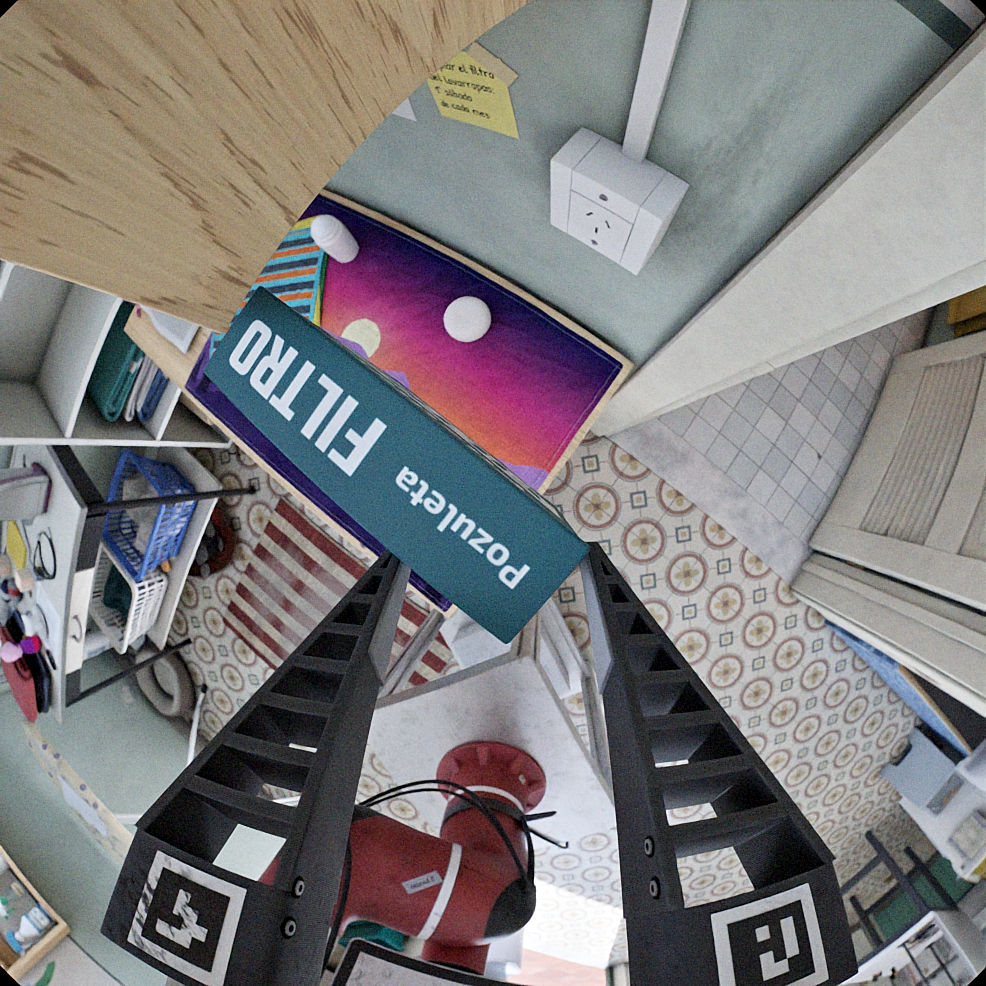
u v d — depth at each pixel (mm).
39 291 588
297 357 108
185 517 1286
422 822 1508
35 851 508
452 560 106
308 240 549
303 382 108
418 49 69
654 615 1323
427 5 57
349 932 1597
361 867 307
